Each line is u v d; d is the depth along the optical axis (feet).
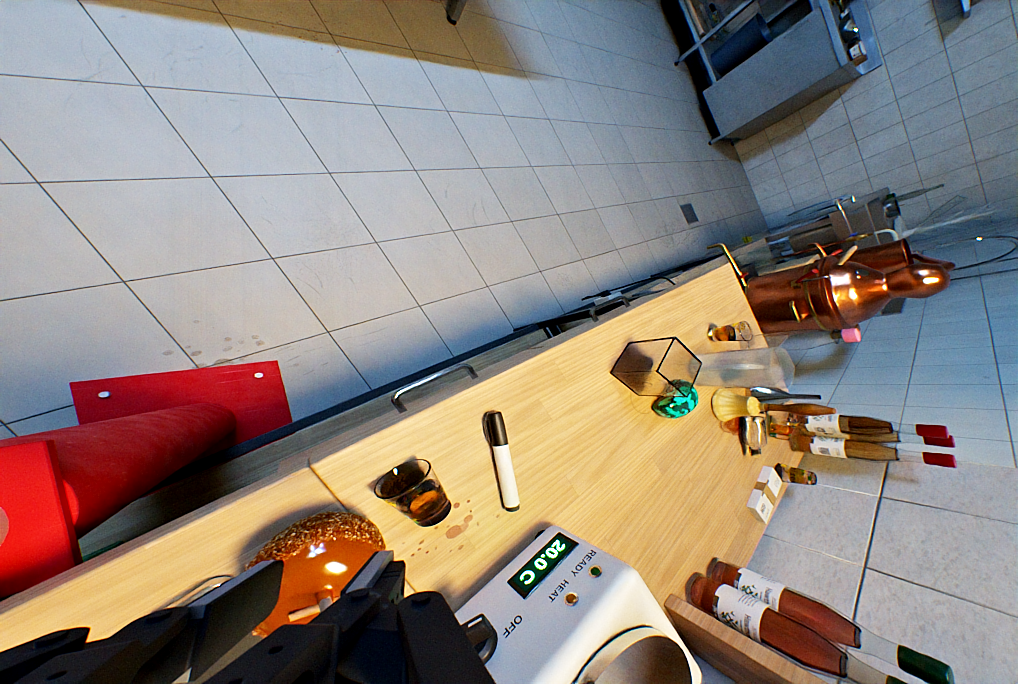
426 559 0.967
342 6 4.089
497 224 4.892
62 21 2.734
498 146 5.137
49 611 0.601
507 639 0.812
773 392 2.177
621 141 7.065
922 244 8.381
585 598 0.847
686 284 2.030
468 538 1.045
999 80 7.040
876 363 3.647
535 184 5.452
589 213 6.103
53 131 2.612
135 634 0.262
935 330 3.907
